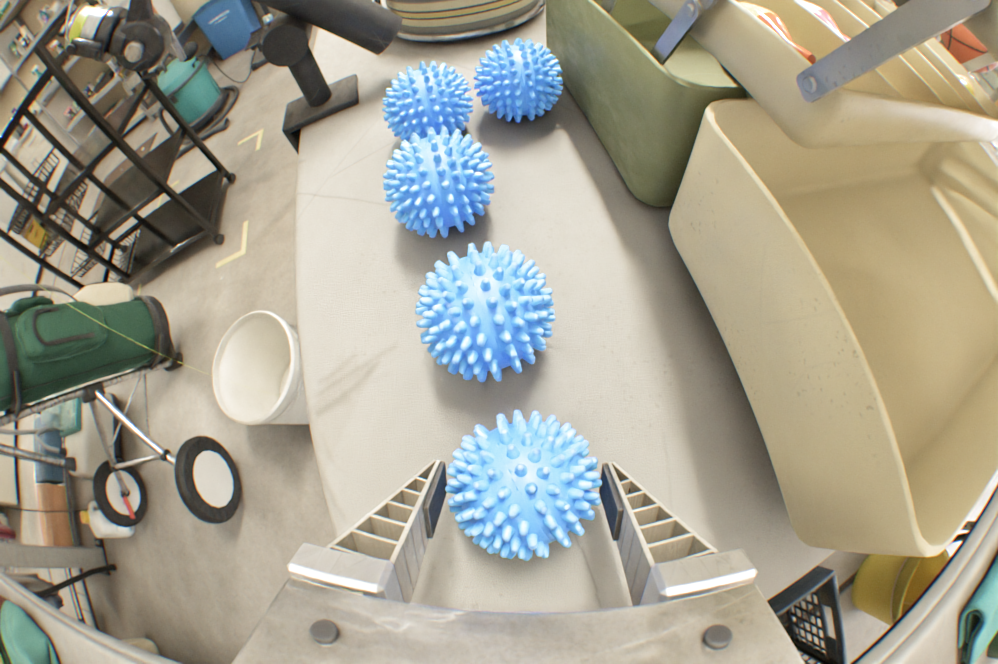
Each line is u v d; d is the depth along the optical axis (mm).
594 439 184
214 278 1120
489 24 305
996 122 91
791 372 120
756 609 53
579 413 189
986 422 85
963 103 95
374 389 199
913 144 187
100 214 857
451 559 164
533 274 168
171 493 824
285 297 1066
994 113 104
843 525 91
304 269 231
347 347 209
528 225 232
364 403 196
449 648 52
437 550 166
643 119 178
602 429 185
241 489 843
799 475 120
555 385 195
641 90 168
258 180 1284
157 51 155
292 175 1269
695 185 154
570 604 152
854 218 201
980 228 166
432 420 191
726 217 139
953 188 188
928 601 118
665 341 200
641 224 229
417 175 183
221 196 1280
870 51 53
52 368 407
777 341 126
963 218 185
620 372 196
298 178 265
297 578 63
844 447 93
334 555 78
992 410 87
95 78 1354
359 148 270
